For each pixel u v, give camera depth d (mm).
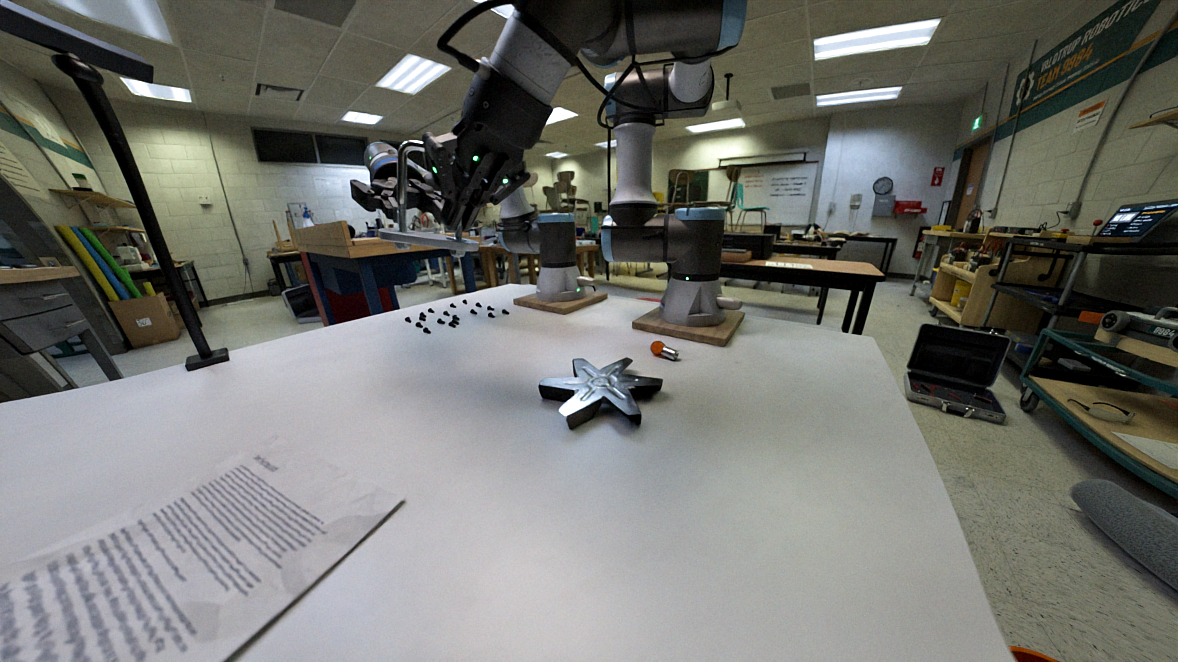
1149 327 860
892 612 130
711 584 157
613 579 162
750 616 139
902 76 3296
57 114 2468
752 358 437
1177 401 960
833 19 2419
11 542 146
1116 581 572
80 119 2605
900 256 4843
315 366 424
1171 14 1332
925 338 1623
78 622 112
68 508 165
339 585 149
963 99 3647
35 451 214
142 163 3018
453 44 2870
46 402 288
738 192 4132
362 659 116
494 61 234
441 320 615
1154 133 1276
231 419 289
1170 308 822
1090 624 508
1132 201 1318
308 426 288
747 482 225
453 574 162
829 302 3459
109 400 300
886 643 117
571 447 269
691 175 3342
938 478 209
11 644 108
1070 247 1196
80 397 301
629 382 343
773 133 5645
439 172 266
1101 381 1176
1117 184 1407
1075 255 1655
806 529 184
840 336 509
